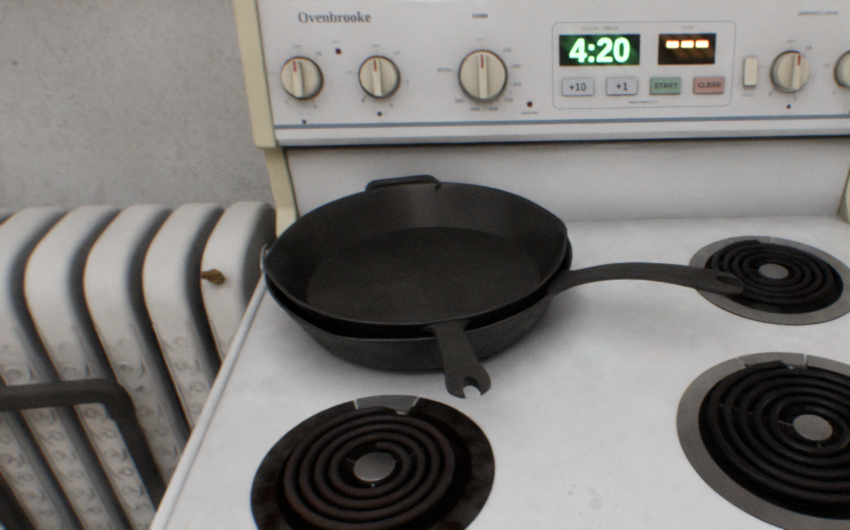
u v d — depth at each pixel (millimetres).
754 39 880
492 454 647
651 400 709
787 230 987
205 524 585
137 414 991
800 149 966
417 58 857
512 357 760
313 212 841
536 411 695
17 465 1023
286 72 834
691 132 913
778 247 929
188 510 596
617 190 978
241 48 833
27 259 920
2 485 977
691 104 900
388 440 651
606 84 882
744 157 966
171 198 1100
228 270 897
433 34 849
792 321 814
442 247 870
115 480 1055
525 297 709
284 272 763
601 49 869
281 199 941
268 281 741
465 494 610
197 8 955
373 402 698
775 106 909
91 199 1091
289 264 784
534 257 847
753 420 675
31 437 1021
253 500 602
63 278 886
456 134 889
